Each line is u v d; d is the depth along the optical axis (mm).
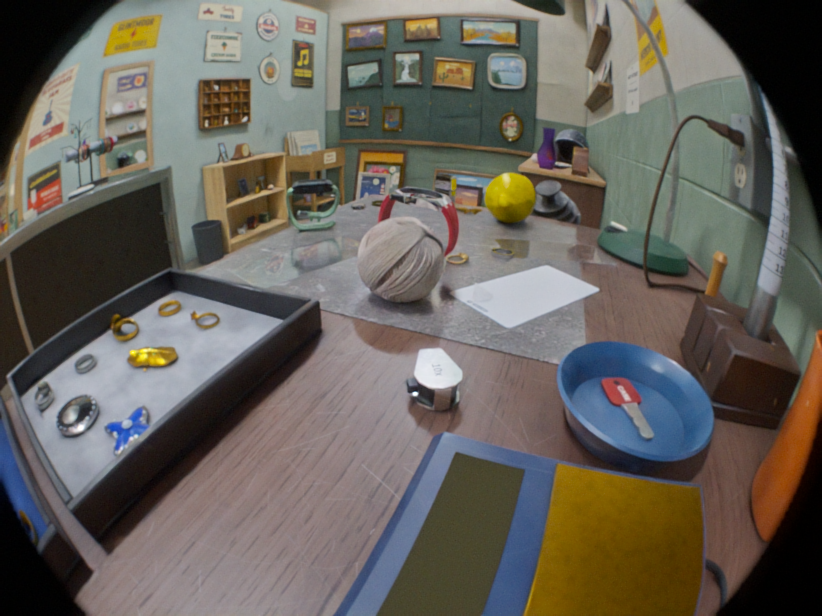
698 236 482
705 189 445
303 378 216
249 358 192
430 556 96
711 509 120
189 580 101
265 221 3585
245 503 139
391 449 172
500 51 3089
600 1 1388
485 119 3523
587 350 209
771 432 151
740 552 85
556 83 3056
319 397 202
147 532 115
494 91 3338
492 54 3116
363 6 3289
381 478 157
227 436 171
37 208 1396
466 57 3253
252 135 3197
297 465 160
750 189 230
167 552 109
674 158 372
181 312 269
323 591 108
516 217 503
